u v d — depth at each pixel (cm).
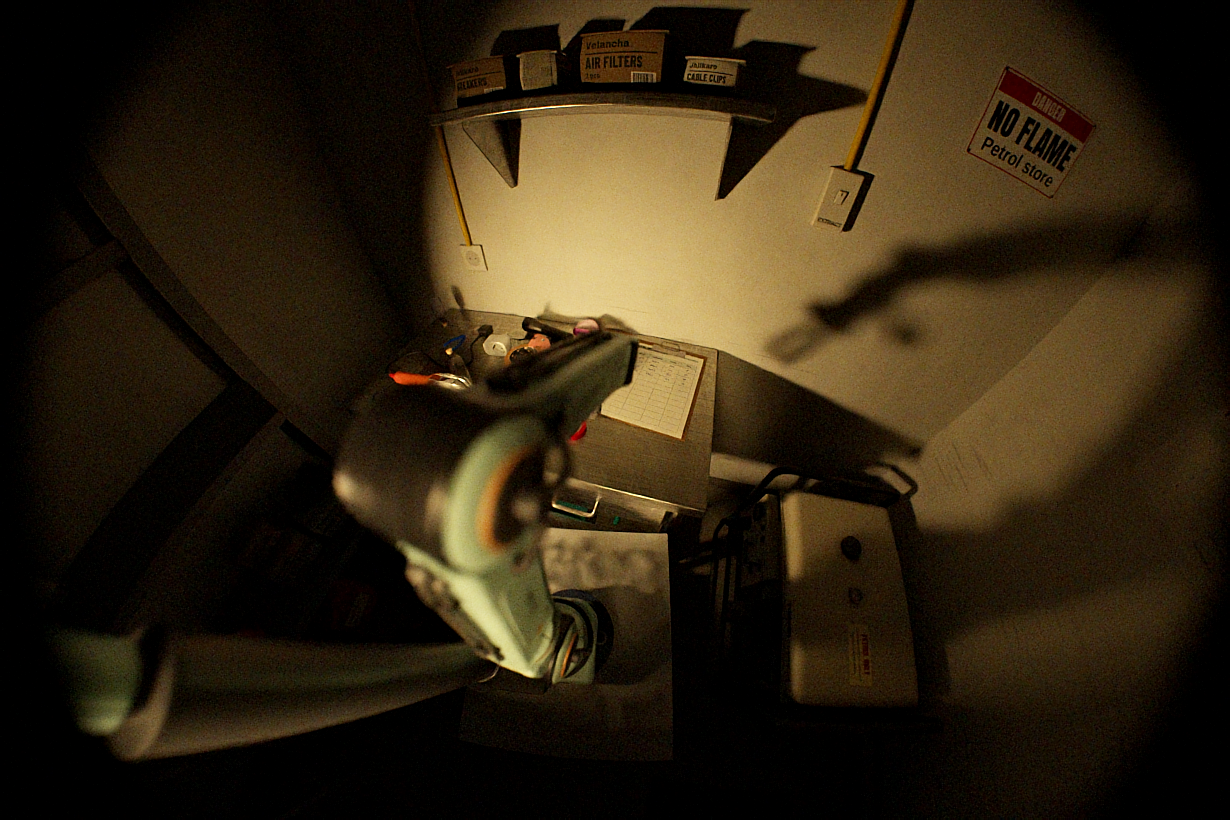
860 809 51.3
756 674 91.8
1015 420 52.5
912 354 64.5
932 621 62.9
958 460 70.1
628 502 57.6
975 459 63.9
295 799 44.2
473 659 26.0
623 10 30.4
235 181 37.5
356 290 83.7
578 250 70.2
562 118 46.8
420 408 8.4
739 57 33.1
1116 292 26.3
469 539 7.7
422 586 10.6
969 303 49.2
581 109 37.0
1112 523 25.2
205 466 34.7
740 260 62.2
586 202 60.2
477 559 8.4
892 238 47.3
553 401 14.1
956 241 41.9
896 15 20.0
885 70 26.5
